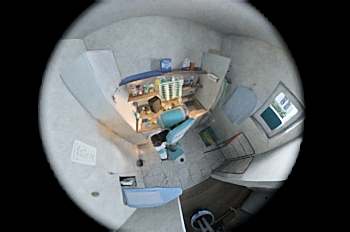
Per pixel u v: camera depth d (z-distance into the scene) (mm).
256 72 433
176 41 682
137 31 434
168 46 721
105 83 442
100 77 363
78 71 172
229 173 674
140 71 887
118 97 693
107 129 752
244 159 711
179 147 1476
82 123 338
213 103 1173
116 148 811
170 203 483
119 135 1004
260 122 557
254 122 621
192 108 1643
